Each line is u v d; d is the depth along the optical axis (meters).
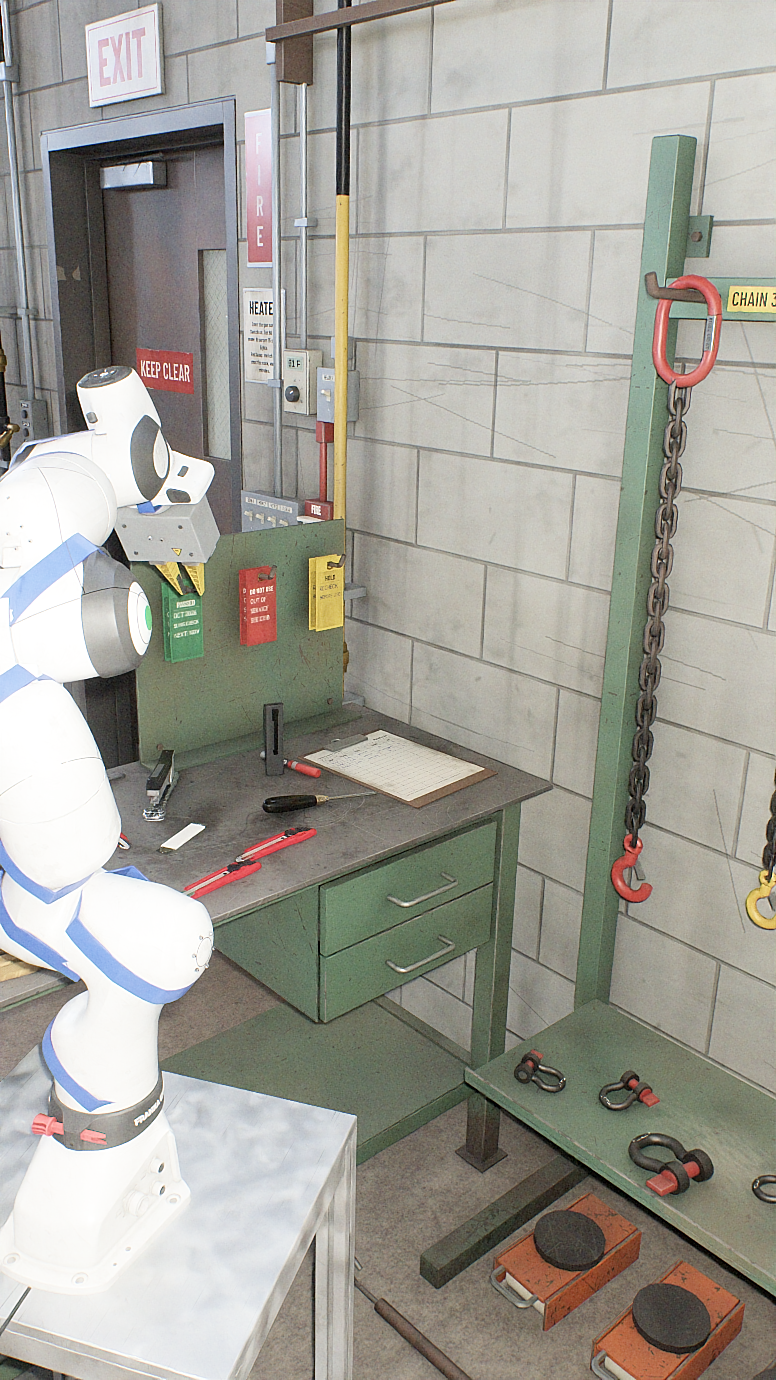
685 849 2.021
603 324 1.925
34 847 1.038
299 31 2.184
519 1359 1.941
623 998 2.206
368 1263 2.127
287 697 2.356
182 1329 1.107
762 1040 1.982
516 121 1.973
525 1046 2.028
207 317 3.080
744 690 1.866
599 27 1.816
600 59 1.827
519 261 2.030
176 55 2.652
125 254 3.271
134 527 1.541
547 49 1.897
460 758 2.217
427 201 2.164
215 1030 2.790
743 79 1.659
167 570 1.626
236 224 2.608
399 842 1.877
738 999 2.002
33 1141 1.347
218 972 3.028
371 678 2.584
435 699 2.436
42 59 3.099
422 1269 2.093
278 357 2.553
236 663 2.243
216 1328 1.109
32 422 3.473
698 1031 2.084
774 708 1.831
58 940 1.129
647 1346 1.873
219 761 2.186
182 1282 1.159
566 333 1.986
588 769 2.153
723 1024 2.038
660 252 1.748
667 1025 2.137
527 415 2.088
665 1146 1.782
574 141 1.894
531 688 2.220
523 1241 2.078
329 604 2.301
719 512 1.833
